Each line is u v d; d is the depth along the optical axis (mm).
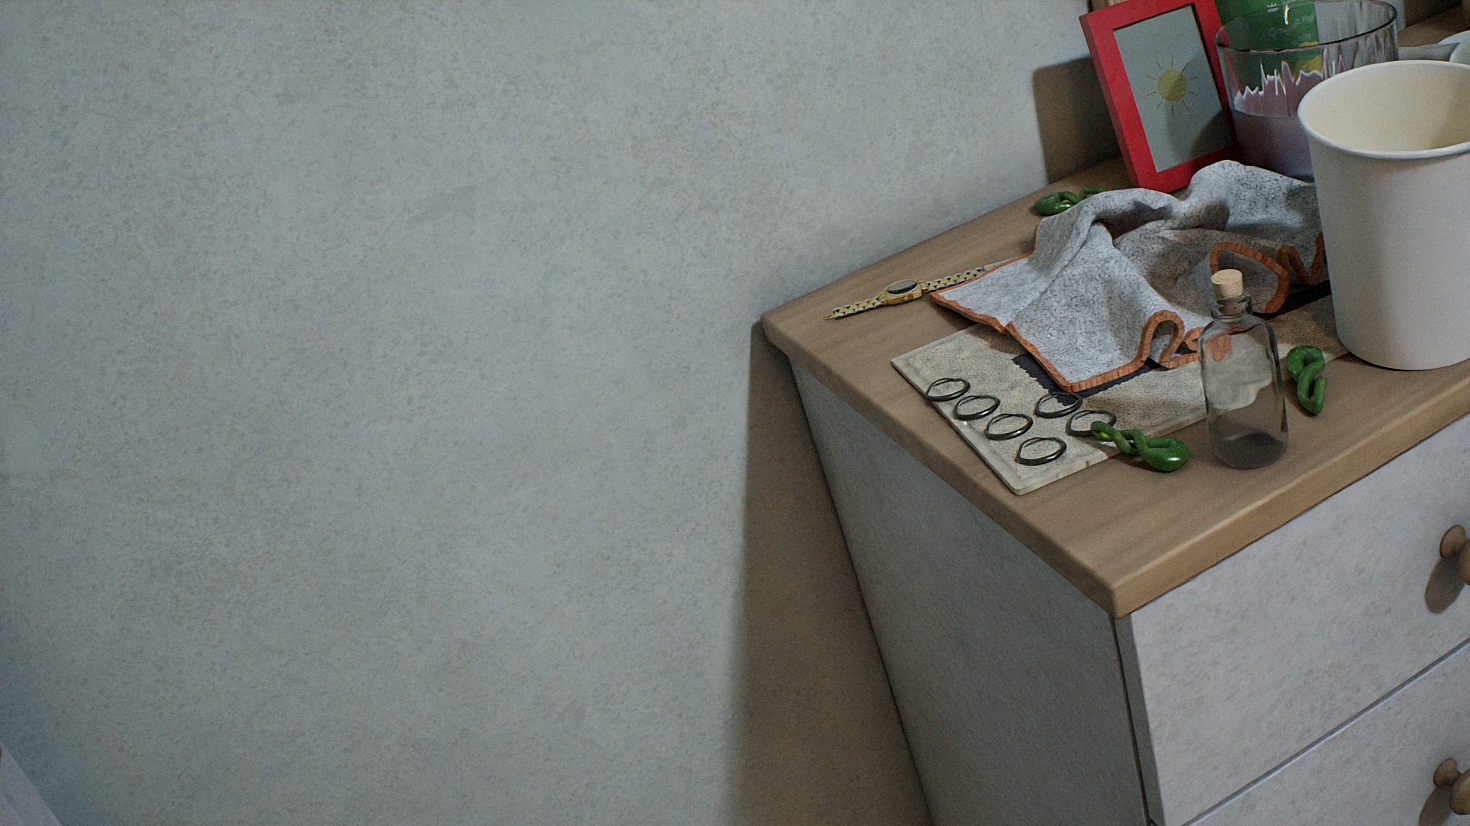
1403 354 715
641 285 996
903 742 1238
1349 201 681
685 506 1071
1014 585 802
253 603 967
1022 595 797
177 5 816
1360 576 733
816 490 1111
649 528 1066
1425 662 785
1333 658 748
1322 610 730
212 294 885
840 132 1013
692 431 1052
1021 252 986
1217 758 738
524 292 966
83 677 937
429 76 891
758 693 1159
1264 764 757
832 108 1004
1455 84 706
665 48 943
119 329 869
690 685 1130
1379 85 728
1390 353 719
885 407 853
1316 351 737
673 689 1126
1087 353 819
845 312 977
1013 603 817
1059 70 1063
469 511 1006
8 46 786
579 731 1106
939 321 931
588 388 1008
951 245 1030
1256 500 668
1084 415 771
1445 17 1158
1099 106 1087
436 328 951
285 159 874
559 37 914
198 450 916
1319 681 750
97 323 863
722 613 1118
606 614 1078
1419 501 731
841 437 1005
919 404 844
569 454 1020
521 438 1002
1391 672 775
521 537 1029
